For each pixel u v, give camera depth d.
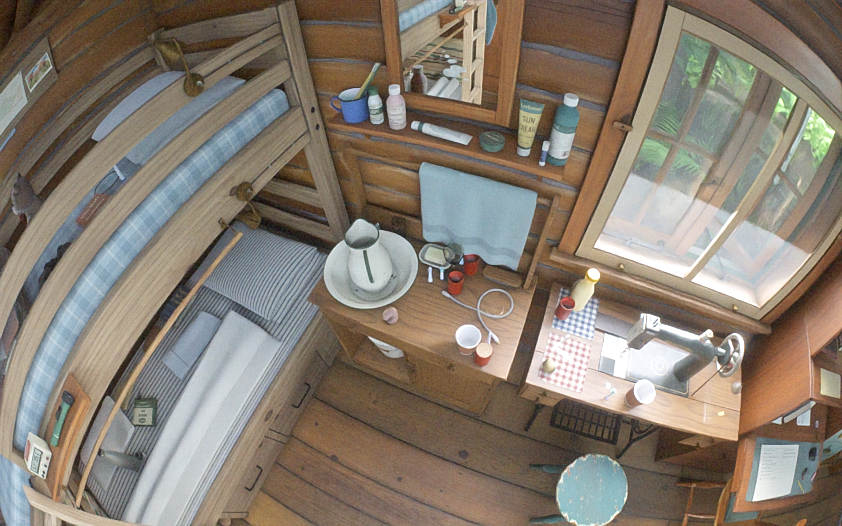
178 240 0.752
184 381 1.306
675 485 1.311
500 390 1.755
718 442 0.975
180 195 0.761
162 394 1.257
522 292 1.249
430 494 1.441
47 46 0.516
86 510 0.690
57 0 0.414
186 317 1.513
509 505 1.386
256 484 1.376
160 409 1.211
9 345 0.339
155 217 0.705
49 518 0.211
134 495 0.880
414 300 1.246
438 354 1.119
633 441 1.372
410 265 1.248
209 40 1.043
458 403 1.621
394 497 1.435
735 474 0.774
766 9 0.331
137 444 1.093
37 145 0.668
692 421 0.893
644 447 1.479
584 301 1.126
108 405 1.160
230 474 1.158
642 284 1.059
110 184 0.749
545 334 1.143
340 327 1.544
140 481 0.927
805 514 0.645
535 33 0.681
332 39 0.892
